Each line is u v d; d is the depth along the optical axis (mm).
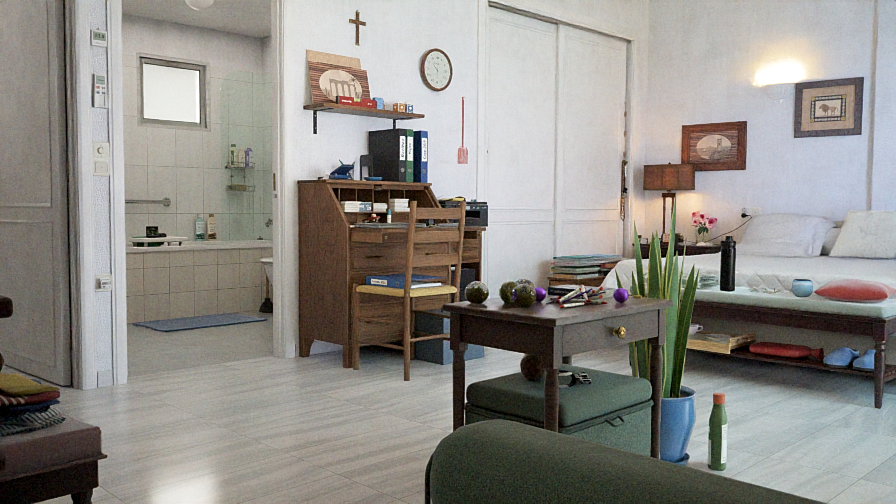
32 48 3798
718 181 6595
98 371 3724
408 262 3846
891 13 5551
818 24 5977
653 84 7001
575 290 2270
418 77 5087
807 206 6082
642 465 740
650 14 6998
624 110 6857
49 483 1378
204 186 6859
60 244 3677
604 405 2120
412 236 3832
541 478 759
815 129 6009
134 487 2407
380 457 2708
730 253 3953
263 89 7203
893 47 5549
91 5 3629
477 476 810
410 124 5056
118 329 3767
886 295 3399
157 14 6318
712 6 6580
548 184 6206
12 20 3951
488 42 5631
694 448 2830
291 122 4402
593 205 6588
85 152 3623
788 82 6094
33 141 3832
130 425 3082
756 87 6336
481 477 806
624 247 6971
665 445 2581
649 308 2228
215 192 6935
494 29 5681
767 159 6292
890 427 3118
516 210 5936
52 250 3724
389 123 4931
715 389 3753
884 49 5591
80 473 1416
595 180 6593
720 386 3816
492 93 5696
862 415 3296
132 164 6403
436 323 4311
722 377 4019
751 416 3270
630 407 2215
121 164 3745
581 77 6390
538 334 1990
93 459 1420
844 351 3623
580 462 760
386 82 4899
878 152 5642
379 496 2344
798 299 3644
